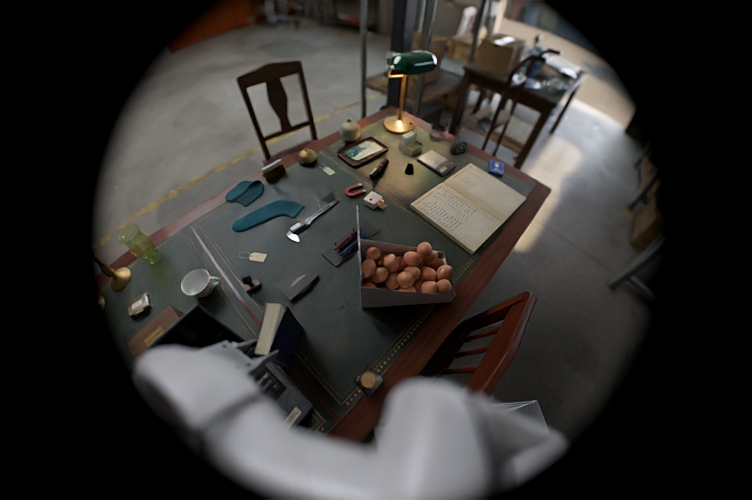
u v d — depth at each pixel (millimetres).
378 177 1075
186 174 2176
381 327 701
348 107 2960
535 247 1836
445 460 134
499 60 1747
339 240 864
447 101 2811
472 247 851
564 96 1706
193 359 209
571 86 1865
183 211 1909
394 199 1000
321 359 644
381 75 2248
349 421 561
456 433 149
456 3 3780
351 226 910
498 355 526
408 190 1034
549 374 1306
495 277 1673
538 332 1454
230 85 3343
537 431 179
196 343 500
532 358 1362
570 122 3113
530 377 1299
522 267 1727
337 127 2683
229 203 955
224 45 4674
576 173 2423
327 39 4743
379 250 729
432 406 166
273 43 4593
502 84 1780
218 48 4561
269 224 901
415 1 1265
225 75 3589
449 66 2563
